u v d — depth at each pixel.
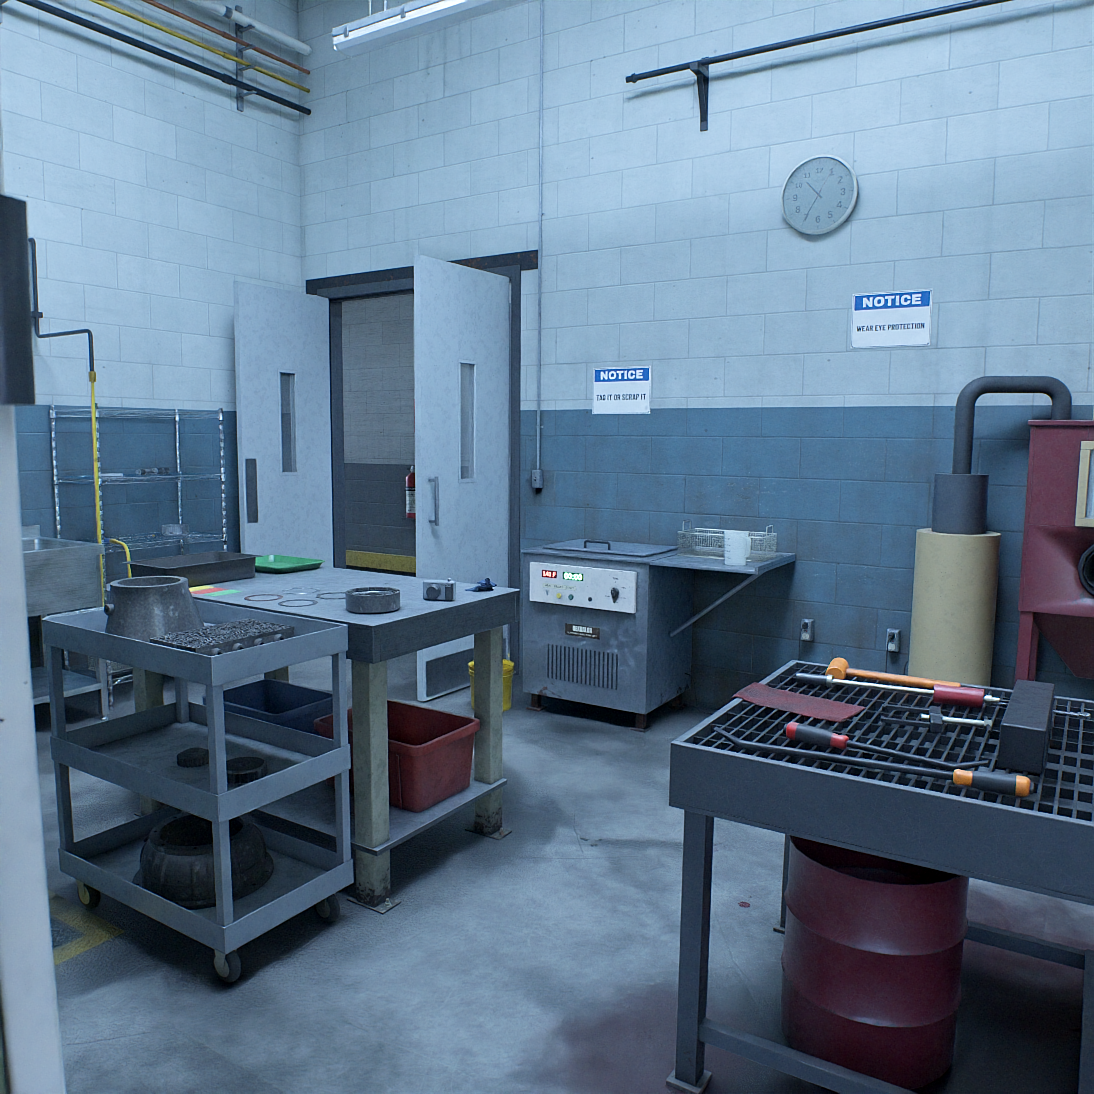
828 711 2.074
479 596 2.988
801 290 4.277
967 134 3.820
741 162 4.371
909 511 4.109
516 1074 1.977
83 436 4.855
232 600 2.872
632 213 4.713
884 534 4.180
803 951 2.003
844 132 4.095
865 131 4.045
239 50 5.484
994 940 2.275
